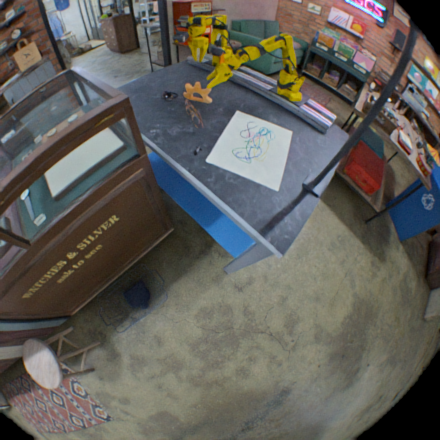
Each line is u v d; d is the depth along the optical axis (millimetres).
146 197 646
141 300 963
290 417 547
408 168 1531
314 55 2199
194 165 482
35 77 1007
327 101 2045
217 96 646
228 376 763
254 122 570
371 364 612
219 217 977
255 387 713
